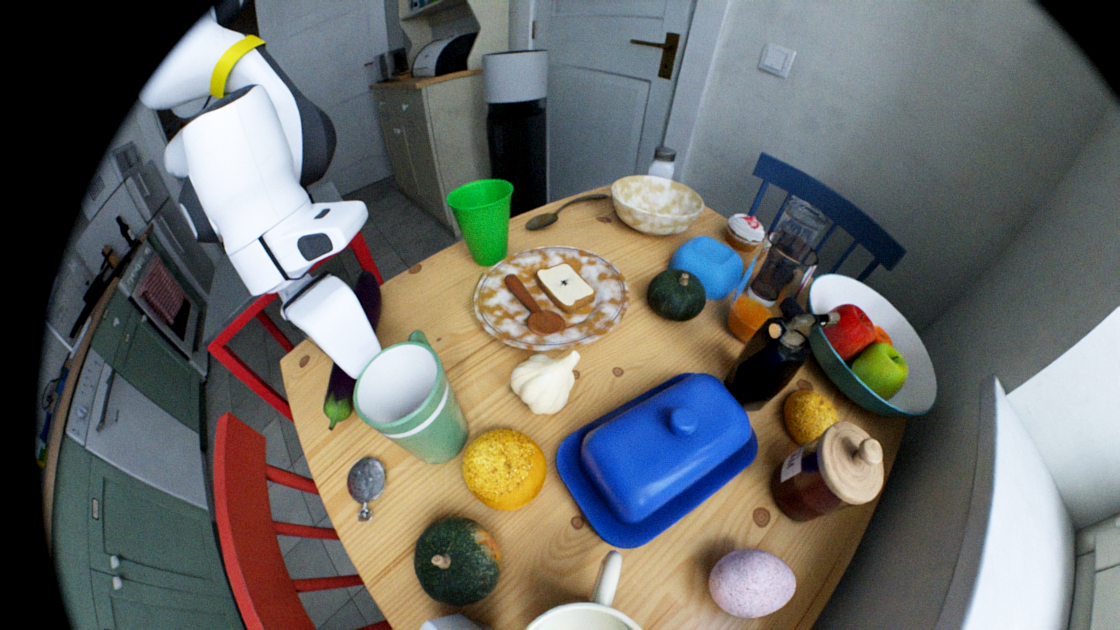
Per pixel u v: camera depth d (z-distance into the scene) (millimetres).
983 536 159
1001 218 342
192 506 541
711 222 533
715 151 771
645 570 275
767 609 225
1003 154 245
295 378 296
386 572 236
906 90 314
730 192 842
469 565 212
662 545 286
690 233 503
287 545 769
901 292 663
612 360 363
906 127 382
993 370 287
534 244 439
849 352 377
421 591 236
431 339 345
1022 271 283
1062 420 178
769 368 288
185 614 300
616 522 283
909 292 645
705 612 264
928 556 231
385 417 239
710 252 412
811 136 562
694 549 288
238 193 90
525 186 1122
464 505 275
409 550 249
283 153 107
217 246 1045
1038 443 217
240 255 123
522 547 268
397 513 261
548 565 265
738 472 309
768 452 341
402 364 238
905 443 432
